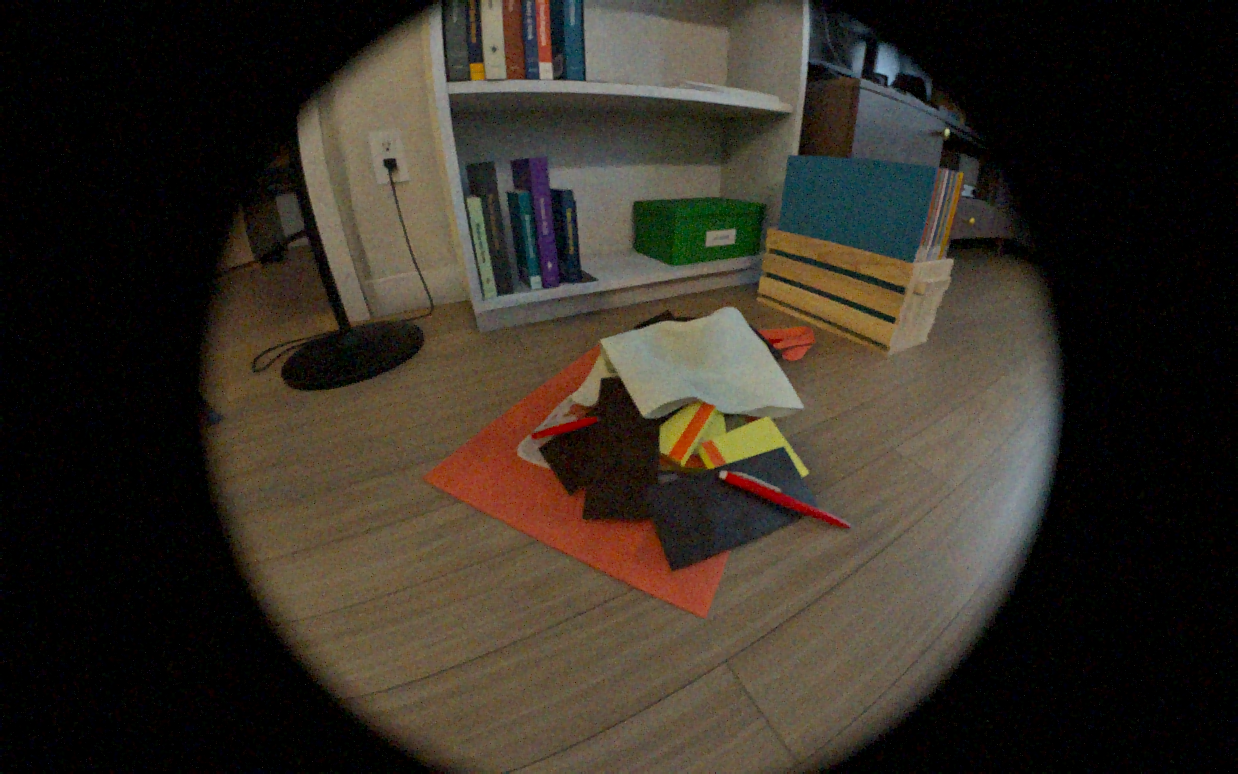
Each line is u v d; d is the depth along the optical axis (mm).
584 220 958
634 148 924
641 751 206
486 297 702
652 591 301
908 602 279
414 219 811
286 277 1316
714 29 851
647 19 778
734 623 277
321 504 375
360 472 419
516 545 341
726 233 904
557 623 280
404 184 768
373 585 300
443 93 505
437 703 226
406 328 744
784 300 834
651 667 252
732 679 243
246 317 935
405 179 760
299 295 1076
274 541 328
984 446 437
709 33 852
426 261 865
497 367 635
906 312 617
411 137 730
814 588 298
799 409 512
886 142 796
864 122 739
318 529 347
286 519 354
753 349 545
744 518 345
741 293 957
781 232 789
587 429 418
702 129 977
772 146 880
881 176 584
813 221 733
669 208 825
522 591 302
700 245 887
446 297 915
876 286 638
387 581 304
